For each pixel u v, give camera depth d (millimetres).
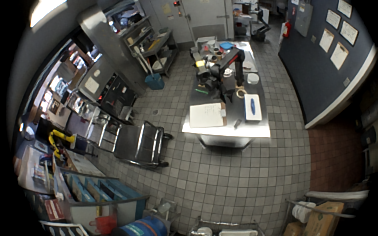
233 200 1188
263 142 1486
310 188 825
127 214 873
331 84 656
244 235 741
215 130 868
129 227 536
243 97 930
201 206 1235
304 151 1178
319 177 828
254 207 1045
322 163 915
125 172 1710
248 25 3575
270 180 1180
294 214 616
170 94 2370
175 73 2692
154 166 1398
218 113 927
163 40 2229
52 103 2541
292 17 1084
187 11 1967
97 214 458
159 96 2423
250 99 848
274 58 2281
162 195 1411
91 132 2532
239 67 747
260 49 2554
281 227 679
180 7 1898
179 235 960
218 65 602
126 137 1743
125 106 2138
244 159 1447
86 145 2337
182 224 1111
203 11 1926
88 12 650
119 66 1751
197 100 1044
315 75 996
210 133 865
